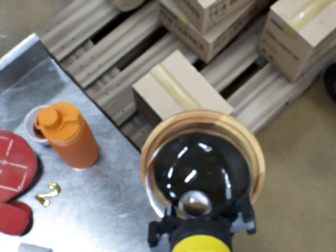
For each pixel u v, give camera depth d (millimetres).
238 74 1963
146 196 1093
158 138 885
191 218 735
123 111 1923
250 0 1842
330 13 1693
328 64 2099
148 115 1830
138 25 2022
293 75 1895
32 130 1102
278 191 1980
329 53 1980
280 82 1950
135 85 1727
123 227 1075
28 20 2192
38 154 1121
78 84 1979
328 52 1981
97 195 1094
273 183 1989
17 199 1094
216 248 611
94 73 1967
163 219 755
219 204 732
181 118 865
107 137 1130
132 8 2028
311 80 1989
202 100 1710
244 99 1932
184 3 1768
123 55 1988
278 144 2032
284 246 1923
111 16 2034
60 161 1116
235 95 1937
